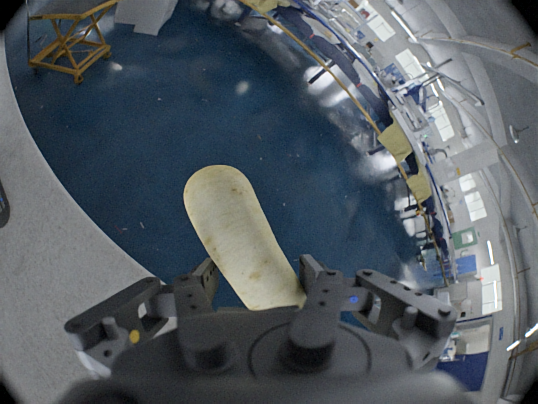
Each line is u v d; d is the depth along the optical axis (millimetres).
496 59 896
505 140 2643
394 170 4027
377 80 2403
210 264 117
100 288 212
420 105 1815
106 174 870
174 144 1180
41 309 128
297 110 2172
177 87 1301
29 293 119
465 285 3277
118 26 1020
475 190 7450
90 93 846
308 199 1782
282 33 3058
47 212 179
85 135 810
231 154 1429
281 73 2296
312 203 1800
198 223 119
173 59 1344
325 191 1980
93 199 796
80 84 790
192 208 120
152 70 1193
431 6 1676
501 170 3289
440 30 2843
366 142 3306
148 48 1206
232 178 124
